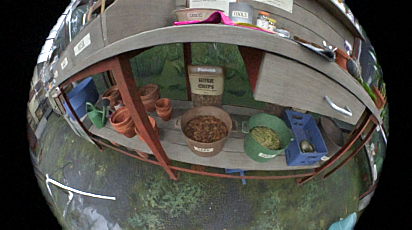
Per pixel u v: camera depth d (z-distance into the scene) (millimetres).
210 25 128
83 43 140
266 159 554
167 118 783
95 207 450
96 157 800
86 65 176
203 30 135
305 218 453
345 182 503
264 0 355
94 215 387
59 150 669
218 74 684
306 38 441
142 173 782
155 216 562
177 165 859
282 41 121
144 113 367
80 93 601
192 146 562
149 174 785
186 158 622
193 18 316
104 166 757
